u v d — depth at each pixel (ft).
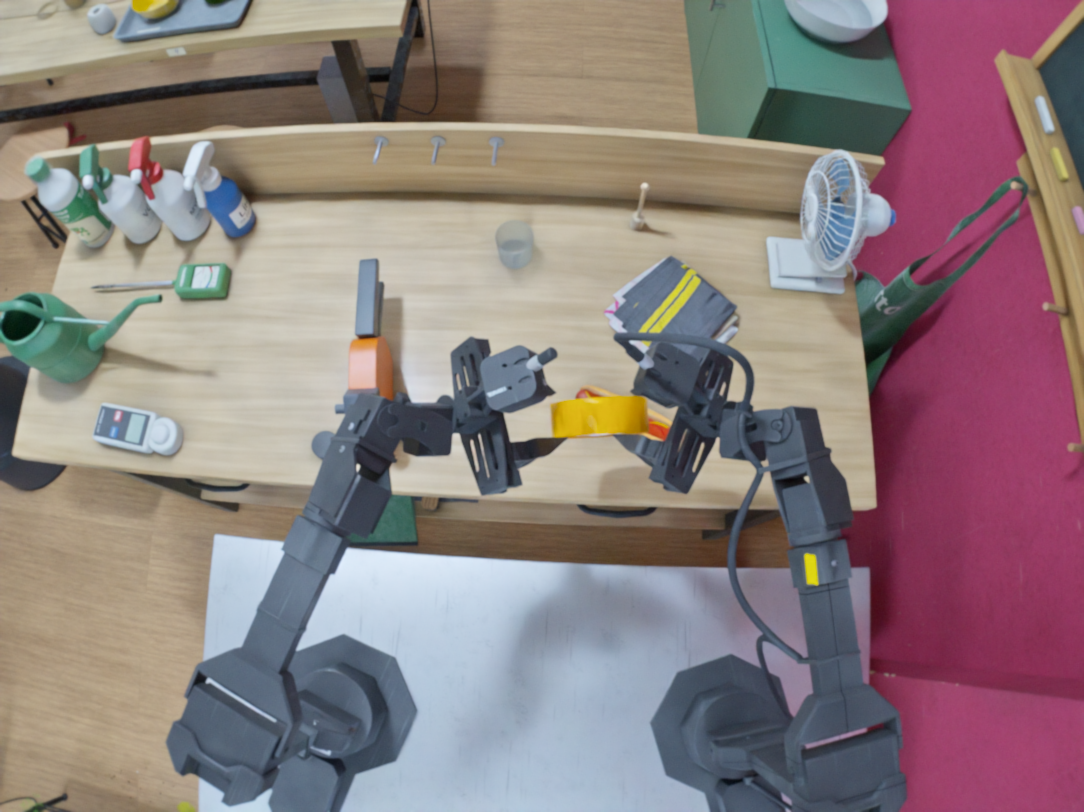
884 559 4.727
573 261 3.325
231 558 3.145
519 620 3.077
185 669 5.365
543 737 2.913
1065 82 2.659
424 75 7.286
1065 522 2.761
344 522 1.666
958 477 3.822
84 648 5.373
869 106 4.380
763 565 5.687
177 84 6.707
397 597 3.104
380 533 4.978
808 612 1.709
